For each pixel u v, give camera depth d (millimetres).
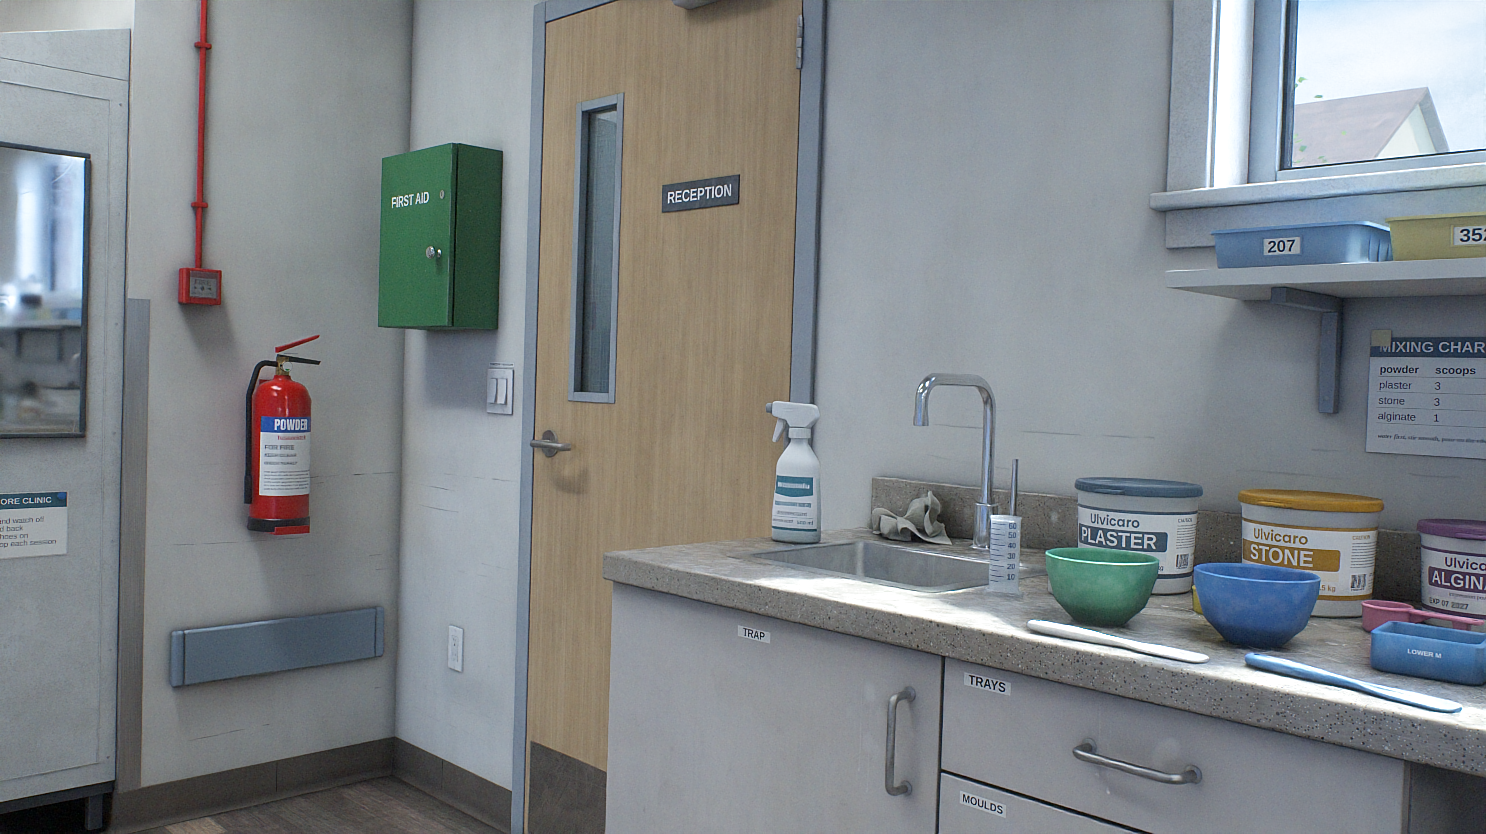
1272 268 1475
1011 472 2017
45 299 2819
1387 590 1584
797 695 1519
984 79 2060
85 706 2921
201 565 3082
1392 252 1402
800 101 2347
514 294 3065
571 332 2869
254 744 3197
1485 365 1520
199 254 3029
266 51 3147
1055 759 1258
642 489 2683
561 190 2907
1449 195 1541
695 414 2560
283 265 3202
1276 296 1512
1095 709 1226
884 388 2211
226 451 3116
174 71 2989
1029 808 1280
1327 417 1658
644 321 2682
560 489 2902
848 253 2275
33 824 3008
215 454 3096
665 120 2636
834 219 2300
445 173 3022
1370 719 1021
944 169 2119
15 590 2805
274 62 3163
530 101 3021
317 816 3126
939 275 2125
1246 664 1166
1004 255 2030
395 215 3201
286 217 3202
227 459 3118
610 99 2769
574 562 2860
